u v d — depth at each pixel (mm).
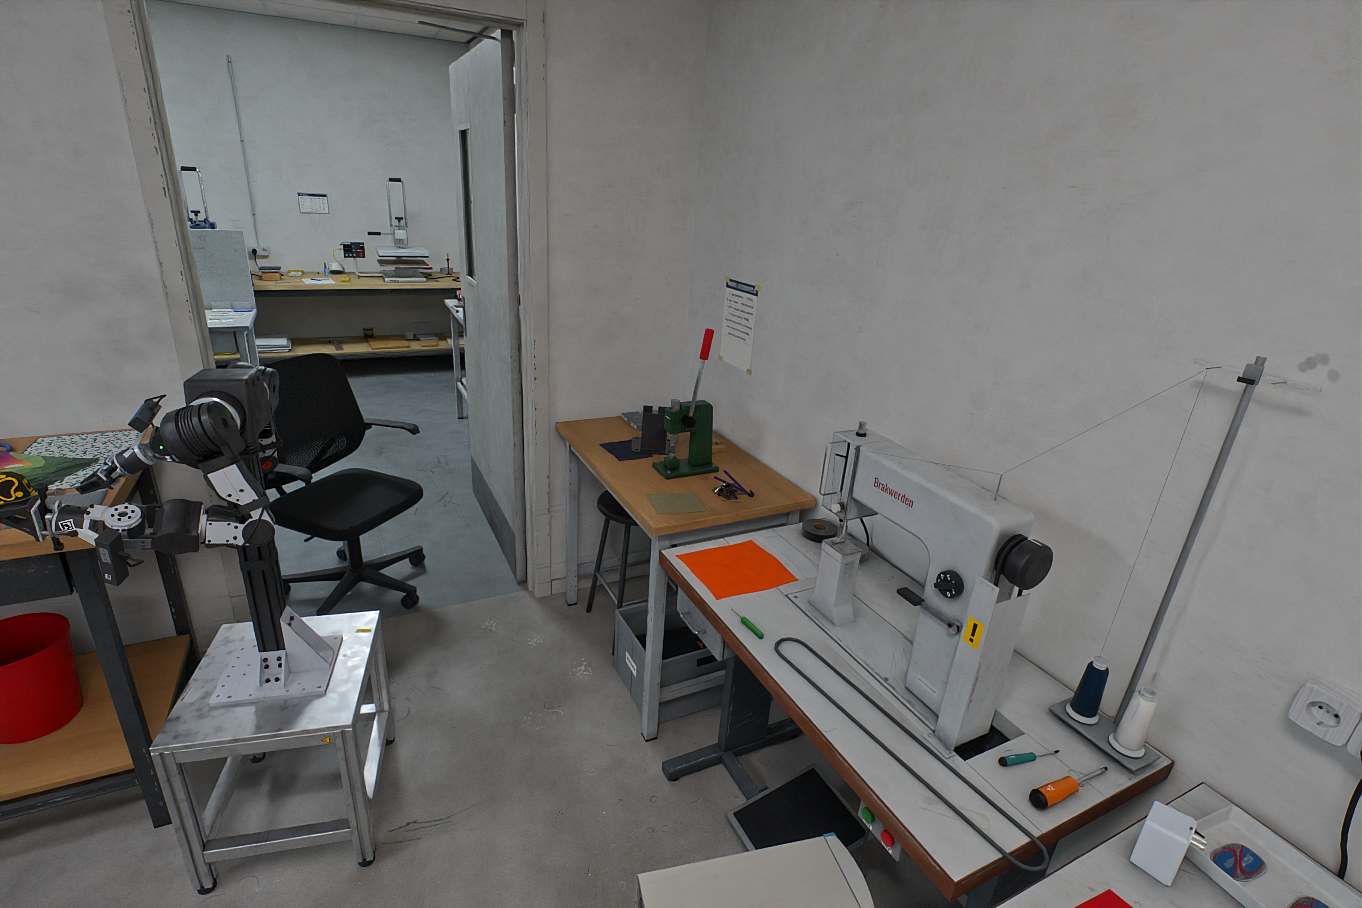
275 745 1502
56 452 1785
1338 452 954
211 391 1353
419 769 1987
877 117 1668
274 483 2536
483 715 2202
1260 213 1004
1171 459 1154
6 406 1846
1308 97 939
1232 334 1054
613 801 1925
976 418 1507
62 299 1817
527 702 2269
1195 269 1089
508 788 1944
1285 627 1034
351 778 1592
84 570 1473
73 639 2127
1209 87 1043
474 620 2670
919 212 1585
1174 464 1151
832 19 1770
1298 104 949
